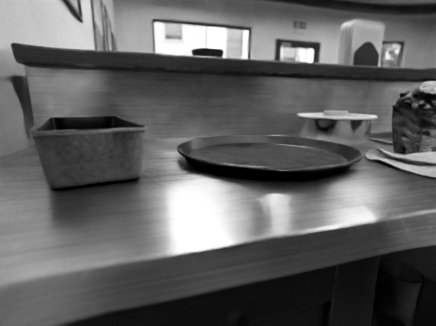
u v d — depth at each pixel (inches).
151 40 191.30
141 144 13.68
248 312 10.07
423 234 10.65
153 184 13.52
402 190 12.91
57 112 26.12
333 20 231.57
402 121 21.58
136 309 8.60
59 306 6.82
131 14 183.84
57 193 12.10
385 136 31.49
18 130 24.57
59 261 7.03
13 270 6.73
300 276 10.47
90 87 26.54
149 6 186.14
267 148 23.35
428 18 258.51
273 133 33.93
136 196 11.83
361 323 12.24
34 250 7.55
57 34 39.73
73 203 10.97
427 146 19.64
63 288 6.75
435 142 19.56
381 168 17.13
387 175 15.52
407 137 21.16
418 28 260.48
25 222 9.24
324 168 14.12
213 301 9.46
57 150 11.72
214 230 8.79
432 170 15.51
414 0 213.62
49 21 36.68
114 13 180.62
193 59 27.08
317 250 9.11
